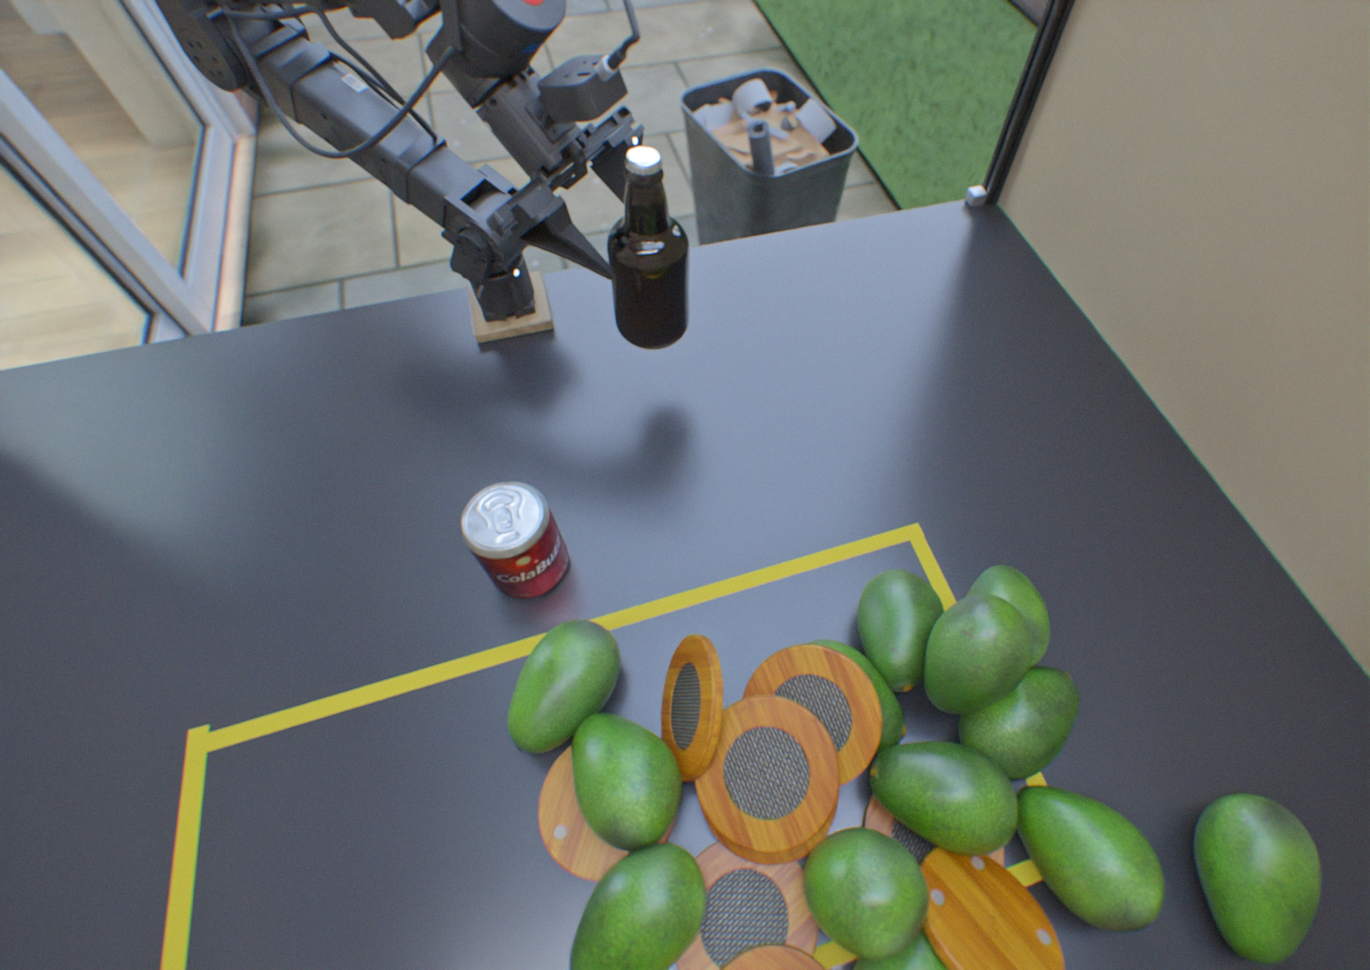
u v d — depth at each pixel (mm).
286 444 659
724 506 641
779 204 1501
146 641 552
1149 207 678
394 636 562
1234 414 642
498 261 653
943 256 846
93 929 450
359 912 460
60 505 615
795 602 592
